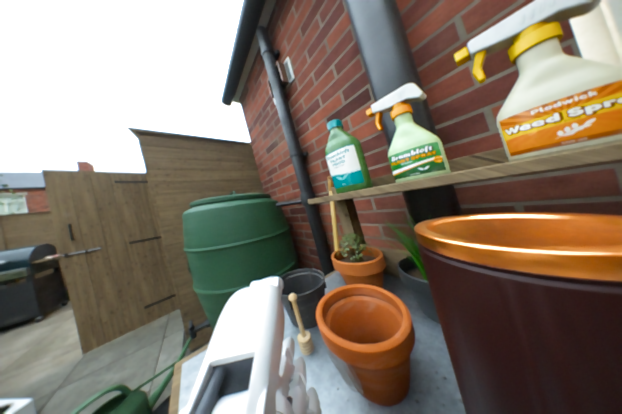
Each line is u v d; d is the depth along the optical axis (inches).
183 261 42.46
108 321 47.94
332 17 23.10
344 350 5.66
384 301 8.43
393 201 21.47
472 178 7.17
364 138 22.94
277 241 31.91
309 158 33.40
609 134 5.53
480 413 2.72
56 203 46.08
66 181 48.13
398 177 11.33
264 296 2.14
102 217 51.52
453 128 15.52
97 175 52.72
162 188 42.80
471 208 15.65
